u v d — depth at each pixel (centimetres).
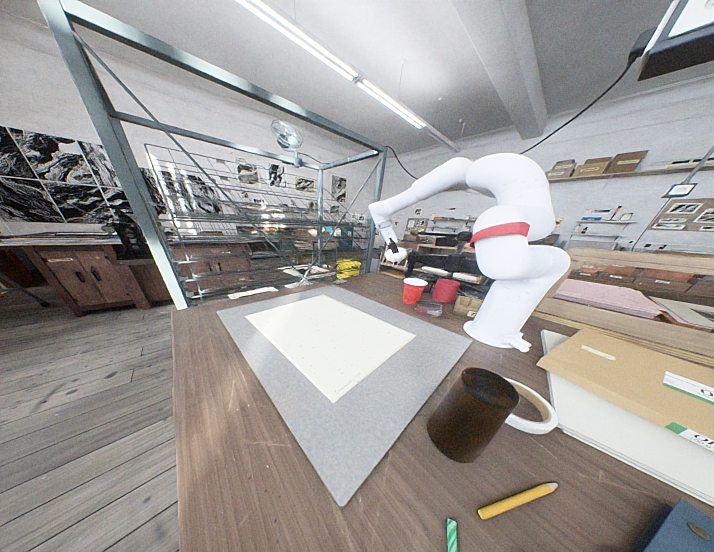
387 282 92.1
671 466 22.8
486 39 187.9
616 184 325.1
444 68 253.3
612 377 33.8
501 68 220.6
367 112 362.0
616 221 323.4
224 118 363.6
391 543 16.6
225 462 21.5
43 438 82.3
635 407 29.1
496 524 18.0
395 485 20.3
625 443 25.1
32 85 241.4
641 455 23.8
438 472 21.6
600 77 255.1
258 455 22.3
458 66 249.0
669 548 15.9
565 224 379.5
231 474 20.6
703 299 136.9
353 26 205.2
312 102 340.0
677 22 34.6
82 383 109.3
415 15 191.4
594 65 237.5
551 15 185.4
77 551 55.5
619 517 18.8
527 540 17.2
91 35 231.3
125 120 70.8
